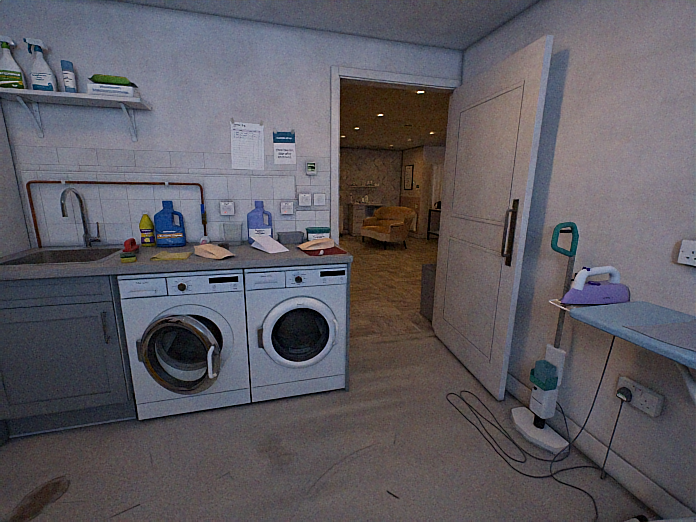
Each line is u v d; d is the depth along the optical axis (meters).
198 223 2.160
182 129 2.025
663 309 1.152
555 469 1.515
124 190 2.005
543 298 1.809
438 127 5.444
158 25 1.879
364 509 1.315
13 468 1.481
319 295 1.892
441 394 2.053
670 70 1.213
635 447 1.389
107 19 1.812
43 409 1.612
